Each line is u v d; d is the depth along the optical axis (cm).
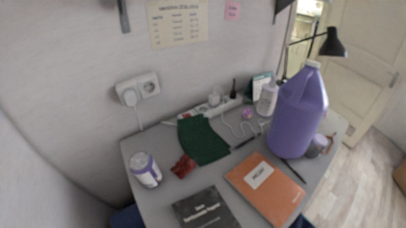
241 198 33.9
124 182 64.8
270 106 55.4
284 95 33.9
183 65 49.0
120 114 45.0
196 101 63.0
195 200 32.0
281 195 32.6
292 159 42.4
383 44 61.9
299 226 43.9
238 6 45.5
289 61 224.9
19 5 9.7
